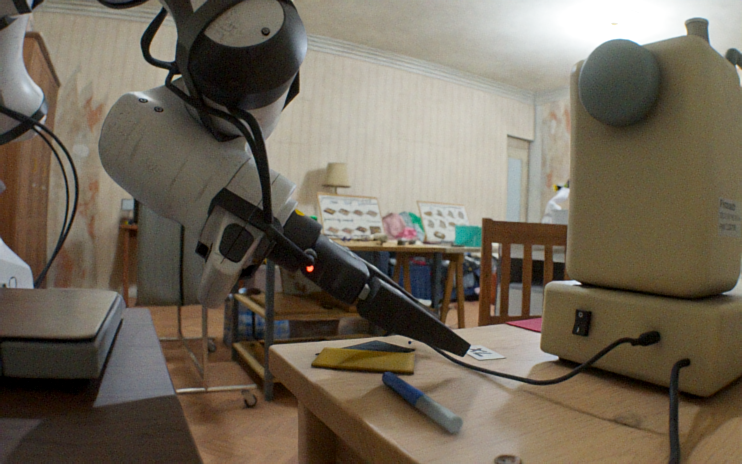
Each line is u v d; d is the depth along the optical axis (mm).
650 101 324
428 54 5738
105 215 4343
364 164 5797
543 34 4769
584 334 380
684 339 307
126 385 299
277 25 328
